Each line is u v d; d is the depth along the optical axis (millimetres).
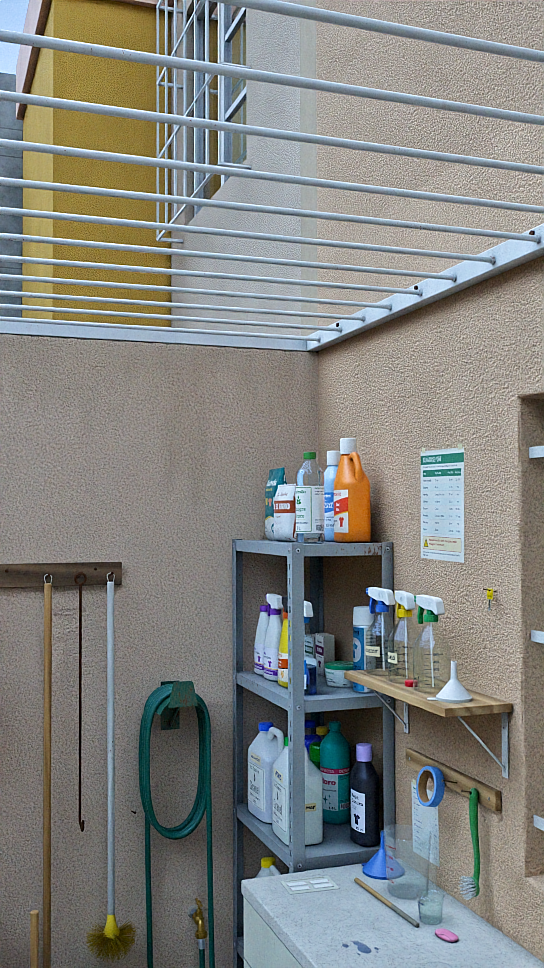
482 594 2238
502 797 2154
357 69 2916
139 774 2899
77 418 2922
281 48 3552
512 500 2126
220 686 3047
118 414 2965
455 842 2344
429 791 2465
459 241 2347
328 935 2134
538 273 2041
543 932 2008
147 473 2990
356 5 2927
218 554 3059
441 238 2430
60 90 4981
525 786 2082
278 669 2801
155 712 2974
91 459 2932
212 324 4391
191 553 3029
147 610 2976
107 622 2877
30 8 5682
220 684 3047
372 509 2795
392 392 2680
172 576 3006
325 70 3153
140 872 2942
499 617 2171
